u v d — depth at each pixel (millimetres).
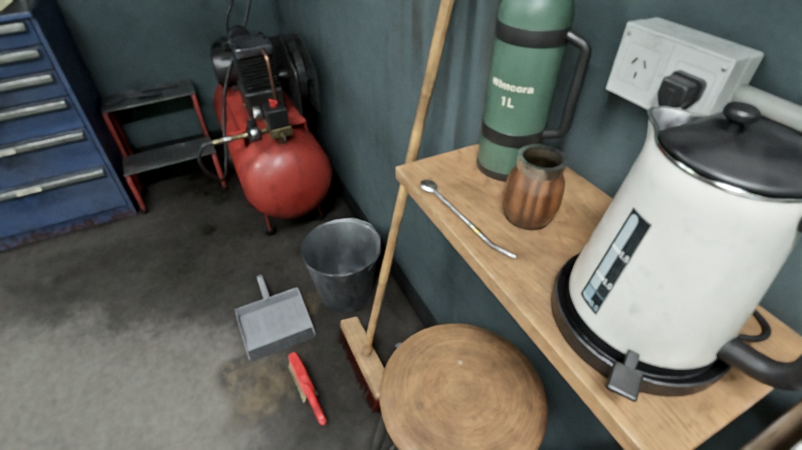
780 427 363
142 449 1245
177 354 1486
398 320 1593
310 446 1254
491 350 797
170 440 1265
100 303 1654
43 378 1413
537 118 571
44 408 1334
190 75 2184
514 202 535
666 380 378
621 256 356
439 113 993
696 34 427
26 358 1469
